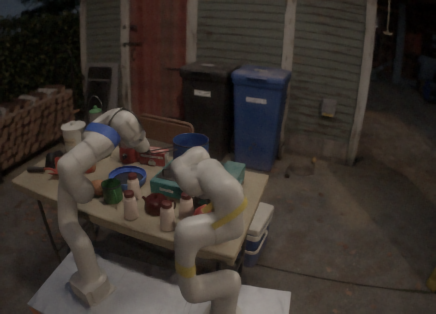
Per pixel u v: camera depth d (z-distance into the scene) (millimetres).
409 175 3021
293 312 1544
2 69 2773
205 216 731
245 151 2979
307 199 2606
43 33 3327
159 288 1085
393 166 3209
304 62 2954
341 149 3168
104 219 1144
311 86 3032
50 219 2172
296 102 3156
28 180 1345
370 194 2677
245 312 997
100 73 3750
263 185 1414
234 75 2641
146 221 1144
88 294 942
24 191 1313
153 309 990
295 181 2881
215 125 2964
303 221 2326
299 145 3332
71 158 808
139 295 1043
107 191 1198
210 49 3256
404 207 2463
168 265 1874
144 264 1195
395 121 4791
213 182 732
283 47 2945
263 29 2967
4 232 1937
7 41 2736
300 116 3205
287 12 2779
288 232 2206
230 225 720
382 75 8644
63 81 3920
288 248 2048
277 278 1794
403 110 5558
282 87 2548
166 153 1523
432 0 5291
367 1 2429
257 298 1057
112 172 1417
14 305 1367
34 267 1692
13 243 1856
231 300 821
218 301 830
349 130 3056
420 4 6520
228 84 2826
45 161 1445
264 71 2651
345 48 2742
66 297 978
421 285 1600
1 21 2535
